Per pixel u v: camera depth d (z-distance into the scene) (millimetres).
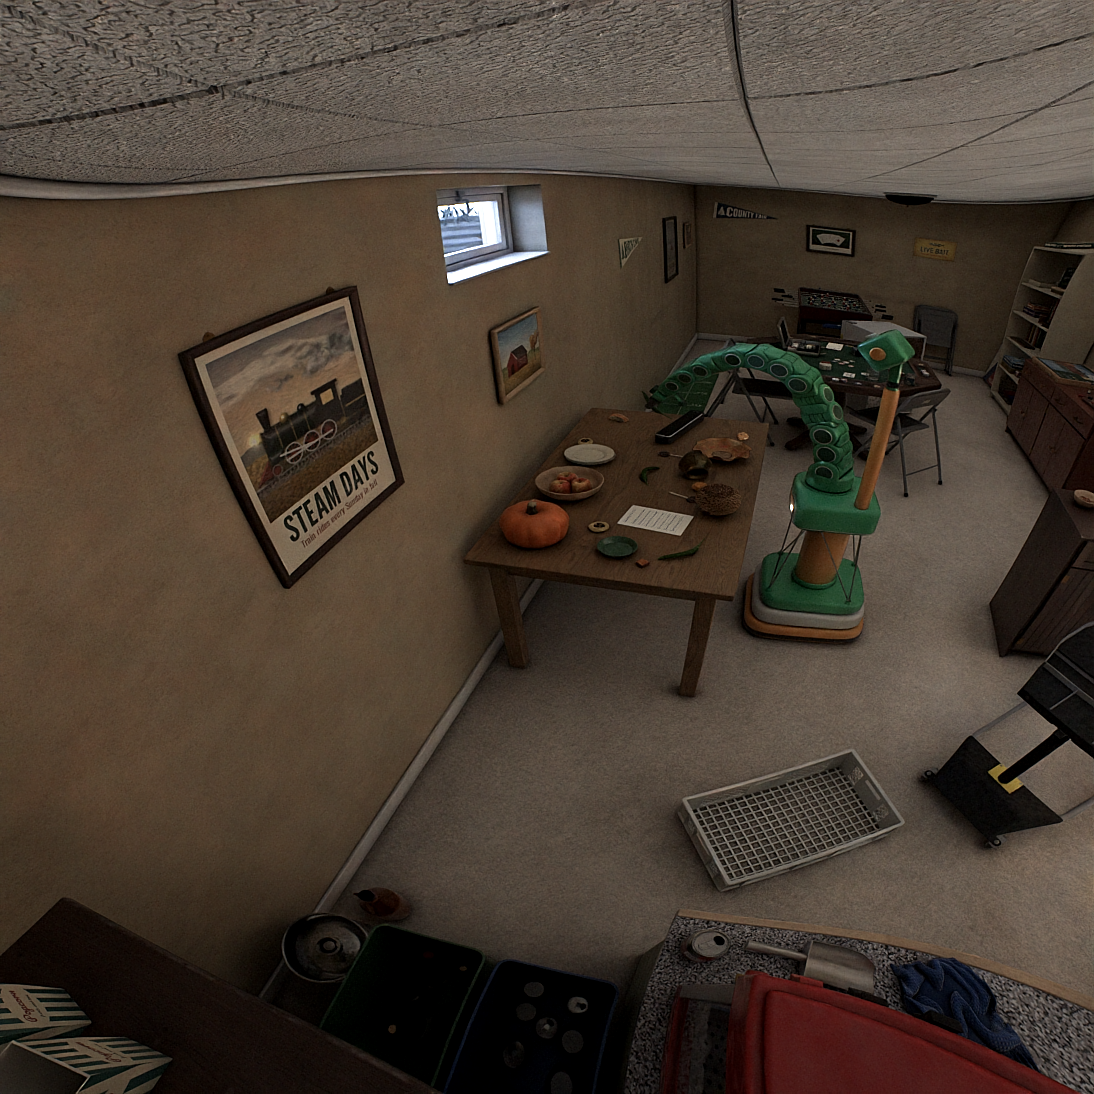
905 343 1562
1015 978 716
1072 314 3380
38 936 607
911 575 2839
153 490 909
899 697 2216
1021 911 1398
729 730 2182
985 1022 672
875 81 407
